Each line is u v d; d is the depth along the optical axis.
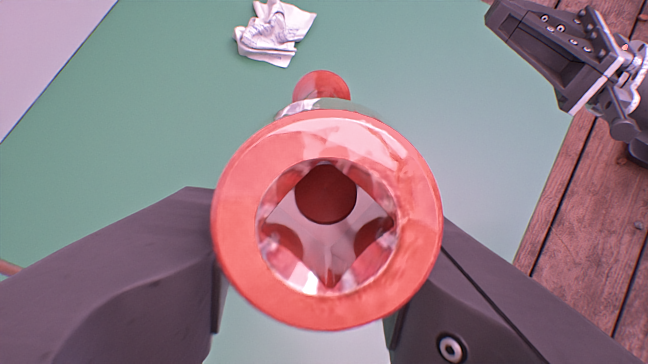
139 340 0.076
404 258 0.072
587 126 1.541
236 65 0.715
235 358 0.596
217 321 0.089
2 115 0.641
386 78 0.721
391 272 0.072
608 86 0.346
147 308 0.074
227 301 0.615
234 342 0.601
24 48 0.622
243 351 0.599
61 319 0.064
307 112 0.069
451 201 0.669
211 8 0.741
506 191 0.678
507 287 0.082
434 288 0.080
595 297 1.382
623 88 0.364
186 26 0.730
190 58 0.714
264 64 0.717
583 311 1.369
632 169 1.505
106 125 0.677
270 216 0.081
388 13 0.755
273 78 0.711
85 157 0.661
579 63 0.350
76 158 0.660
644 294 1.391
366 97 0.710
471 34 0.751
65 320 0.064
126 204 0.645
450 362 0.081
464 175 0.682
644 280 1.404
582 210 1.457
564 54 0.364
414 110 0.708
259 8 0.726
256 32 0.687
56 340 0.061
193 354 0.086
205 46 0.721
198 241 0.083
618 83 0.367
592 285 1.392
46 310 0.065
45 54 0.658
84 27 0.701
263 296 0.073
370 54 0.731
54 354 0.059
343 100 0.084
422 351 0.085
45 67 0.669
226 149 0.675
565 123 0.714
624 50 0.353
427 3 0.764
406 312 0.088
